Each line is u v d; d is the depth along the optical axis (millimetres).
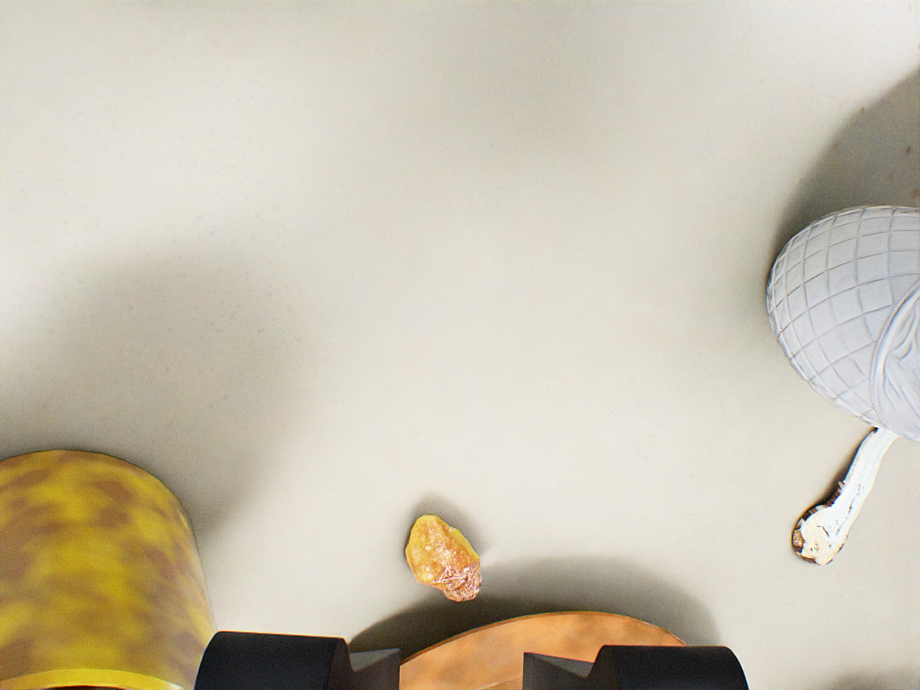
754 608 402
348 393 295
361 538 318
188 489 289
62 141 239
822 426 374
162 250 258
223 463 290
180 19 238
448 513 327
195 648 217
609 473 345
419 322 294
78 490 249
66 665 189
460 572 319
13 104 232
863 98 320
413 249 284
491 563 342
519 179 287
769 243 330
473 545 336
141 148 246
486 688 356
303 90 255
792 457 375
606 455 341
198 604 238
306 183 265
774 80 305
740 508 376
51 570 216
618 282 314
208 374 277
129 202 251
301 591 318
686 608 388
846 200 334
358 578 324
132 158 247
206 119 249
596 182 297
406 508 320
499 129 279
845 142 324
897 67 320
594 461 340
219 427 285
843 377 287
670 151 302
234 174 257
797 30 301
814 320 292
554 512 343
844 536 399
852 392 288
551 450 332
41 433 266
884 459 394
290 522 306
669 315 327
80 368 263
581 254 305
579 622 344
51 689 283
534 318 308
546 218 296
